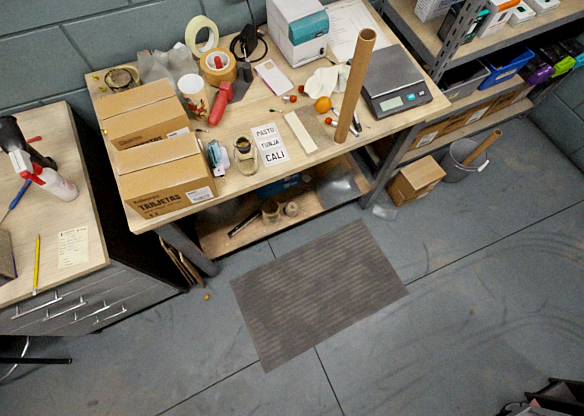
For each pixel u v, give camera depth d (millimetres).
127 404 1378
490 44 1125
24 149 807
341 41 1082
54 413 1365
